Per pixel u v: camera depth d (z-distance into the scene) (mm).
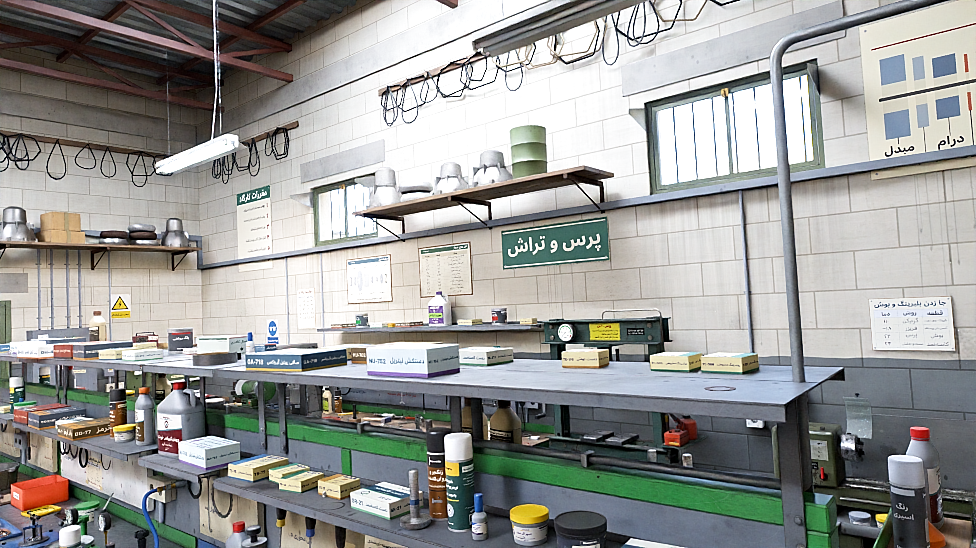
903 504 1327
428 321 5151
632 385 1207
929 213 3010
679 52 3798
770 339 3464
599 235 4137
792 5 3403
